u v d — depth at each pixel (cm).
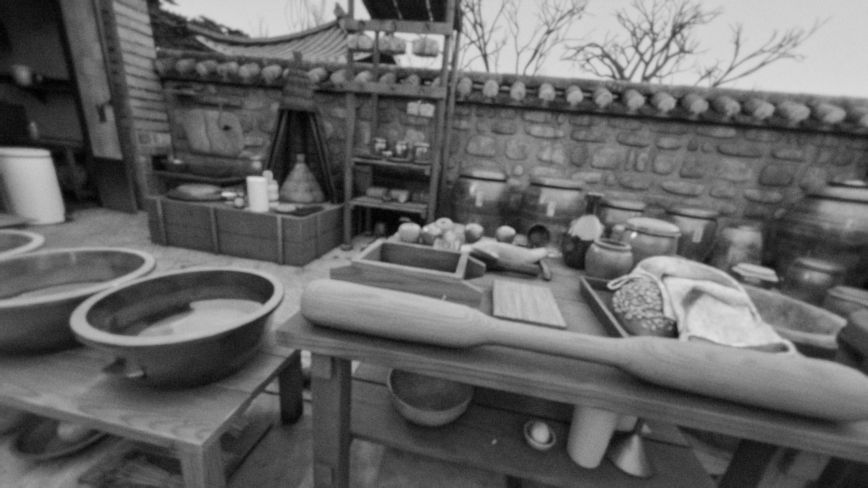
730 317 59.1
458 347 51.8
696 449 99.2
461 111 299.8
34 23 333.1
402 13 265.7
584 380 49.9
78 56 294.2
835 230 226.5
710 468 91.7
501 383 50.3
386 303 52.0
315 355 56.8
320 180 328.9
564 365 53.1
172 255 236.6
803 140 262.3
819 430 44.5
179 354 66.6
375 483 79.5
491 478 83.7
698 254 250.5
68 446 92.1
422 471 83.6
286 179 289.6
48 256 97.3
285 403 105.2
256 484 88.0
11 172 252.5
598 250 88.2
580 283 83.9
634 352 47.7
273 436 102.5
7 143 346.8
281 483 88.9
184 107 347.5
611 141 287.3
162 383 69.9
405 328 51.1
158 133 341.1
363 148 327.1
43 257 96.6
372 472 82.1
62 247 230.7
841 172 265.2
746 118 255.8
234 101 330.8
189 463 69.3
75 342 82.9
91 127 313.8
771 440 45.5
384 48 221.2
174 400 71.7
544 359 54.2
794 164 269.1
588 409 65.2
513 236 118.6
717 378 44.9
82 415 66.2
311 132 302.8
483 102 288.7
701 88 270.0
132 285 83.8
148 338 63.2
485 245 98.5
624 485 66.1
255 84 321.0
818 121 254.8
